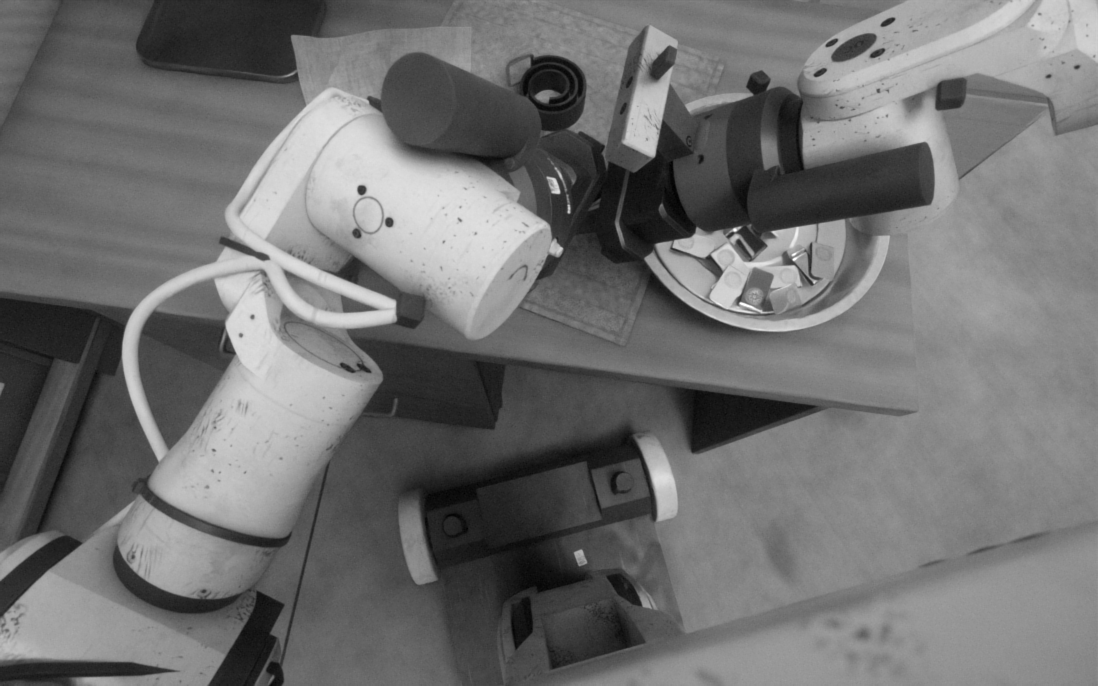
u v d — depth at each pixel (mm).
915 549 1339
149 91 713
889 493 1375
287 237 262
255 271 250
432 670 1246
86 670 230
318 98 333
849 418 1425
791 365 627
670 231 447
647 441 1228
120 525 271
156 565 255
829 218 337
